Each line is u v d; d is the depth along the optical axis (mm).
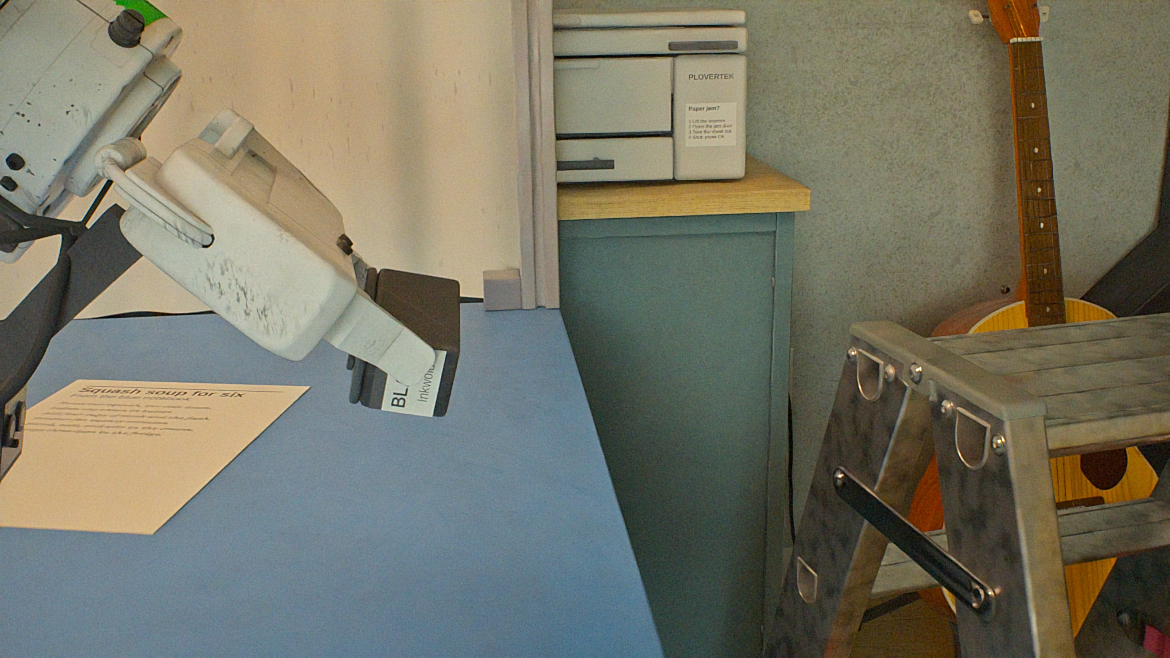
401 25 1175
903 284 1870
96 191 1190
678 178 1363
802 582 1036
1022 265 1569
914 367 801
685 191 1316
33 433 888
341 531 720
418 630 607
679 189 1330
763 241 1354
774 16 1729
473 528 721
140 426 898
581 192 1322
